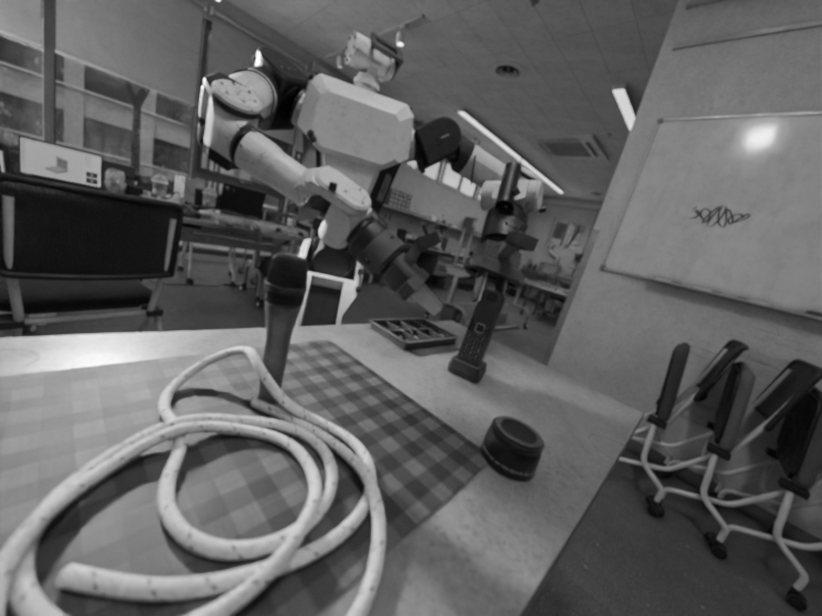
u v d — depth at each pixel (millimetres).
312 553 215
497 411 503
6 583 155
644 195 1886
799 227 1450
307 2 2854
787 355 1484
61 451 248
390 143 726
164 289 2569
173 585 177
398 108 722
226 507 240
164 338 461
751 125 1564
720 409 1461
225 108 500
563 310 2231
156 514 222
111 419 292
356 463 299
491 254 606
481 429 440
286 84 682
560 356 2243
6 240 809
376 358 584
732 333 1621
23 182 779
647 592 1025
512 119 4208
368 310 3504
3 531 188
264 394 363
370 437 362
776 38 1509
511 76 3166
